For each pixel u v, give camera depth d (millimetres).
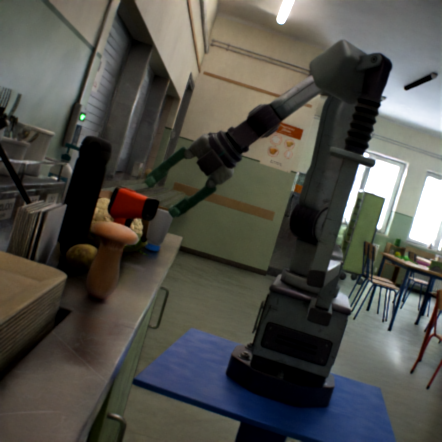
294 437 1080
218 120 8292
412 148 12523
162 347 3791
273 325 1232
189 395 1109
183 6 4706
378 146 12469
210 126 8288
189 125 8267
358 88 901
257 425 1086
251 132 1111
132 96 4012
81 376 646
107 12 2452
